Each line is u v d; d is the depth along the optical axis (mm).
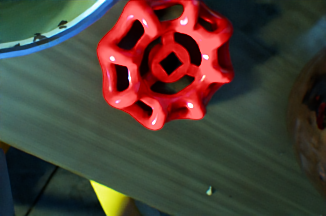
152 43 217
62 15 126
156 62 208
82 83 215
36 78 209
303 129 210
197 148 242
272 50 234
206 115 237
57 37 118
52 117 217
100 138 227
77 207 1196
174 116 219
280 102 246
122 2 207
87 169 231
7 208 112
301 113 213
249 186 259
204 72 211
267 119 247
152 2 199
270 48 233
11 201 114
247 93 239
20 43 117
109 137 228
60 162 226
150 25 194
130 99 202
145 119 215
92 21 120
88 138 225
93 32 209
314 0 230
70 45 208
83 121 222
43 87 211
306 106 209
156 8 201
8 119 212
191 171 246
